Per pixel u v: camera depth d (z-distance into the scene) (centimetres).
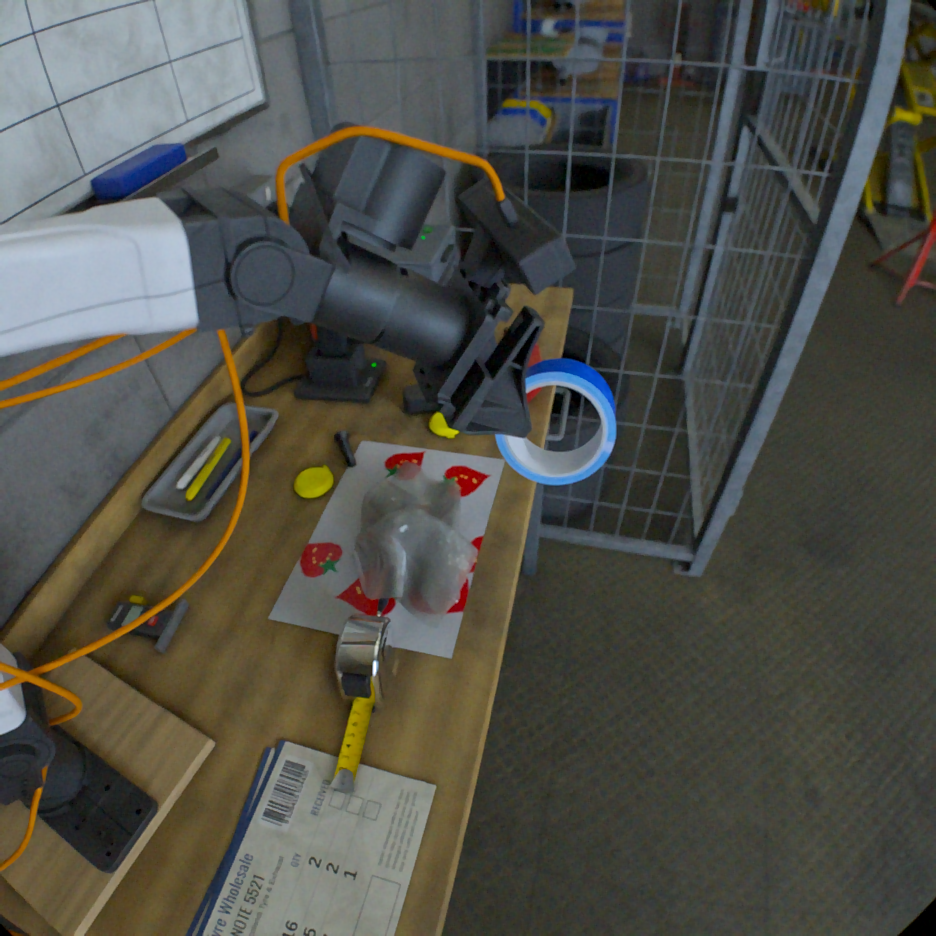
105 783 44.4
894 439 197.4
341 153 30.3
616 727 133.9
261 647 56.0
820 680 137.4
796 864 108.2
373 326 35.4
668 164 418.7
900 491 179.7
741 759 125.8
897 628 145.2
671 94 596.2
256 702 51.9
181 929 38.3
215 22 67.6
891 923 94.2
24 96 45.1
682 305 246.7
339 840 43.0
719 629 150.3
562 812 121.1
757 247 311.9
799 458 193.5
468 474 71.3
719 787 121.9
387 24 121.9
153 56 59.2
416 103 148.4
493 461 72.7
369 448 75.7
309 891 40.3
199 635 57.2
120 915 38.7
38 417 54.9
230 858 42.1
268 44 81.6
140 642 56.7
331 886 40.6
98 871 40.0
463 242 221.7
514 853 115.7
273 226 27.8
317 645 55.9
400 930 38.4
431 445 75.7
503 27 237.9
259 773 47.1
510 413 43.5
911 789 115.2
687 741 130.1
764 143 132.6
